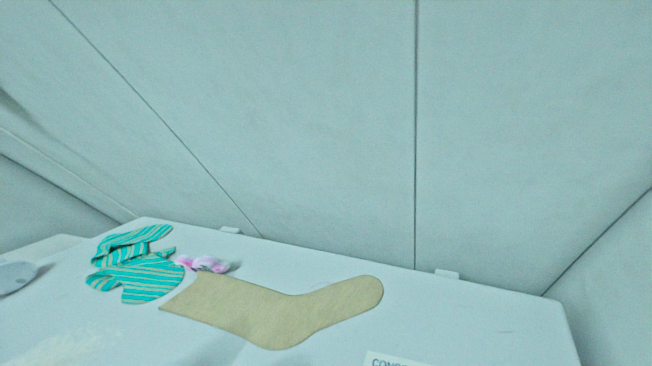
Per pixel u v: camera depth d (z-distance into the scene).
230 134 0.464
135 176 0.684
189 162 0.569
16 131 0.674
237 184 0.578
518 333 0.365
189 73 0.397
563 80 0.266
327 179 0.475
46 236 0.864
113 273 0.453
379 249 0.614
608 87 0.263
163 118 0.488
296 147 0.438
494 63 0.270
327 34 0.297
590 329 0.378
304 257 0.505
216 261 0.451
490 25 0.251
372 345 0.358
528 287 0.553
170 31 0.360
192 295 0.439
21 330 0.414
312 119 0.385
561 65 0.259
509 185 0.370
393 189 0.443
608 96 0.268
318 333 0.376
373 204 0.490
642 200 0.332
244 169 0.529
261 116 0.412
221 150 0.505
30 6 0.408
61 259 0.524
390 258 0.632
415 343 0.357
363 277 0.453
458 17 0.254
